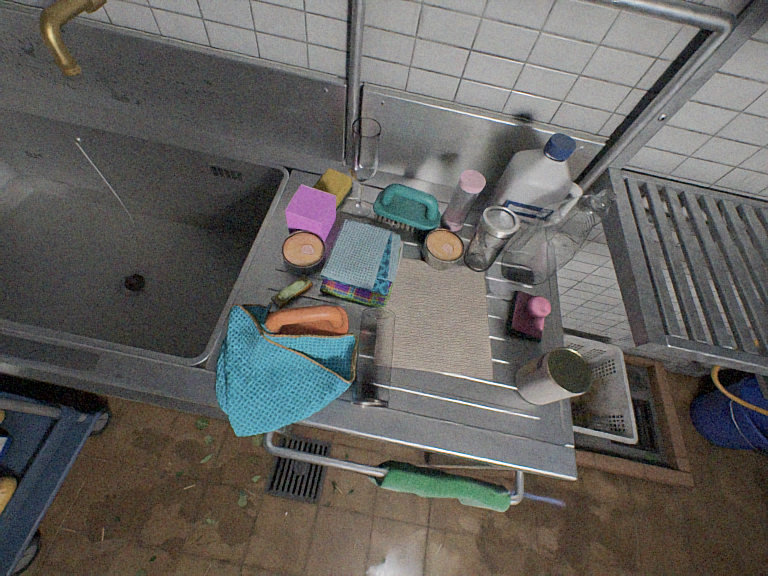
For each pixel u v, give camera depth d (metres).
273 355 0.551
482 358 0.628
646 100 0.611
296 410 0.534
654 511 1.309
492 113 0.676
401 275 0.695
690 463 1.414
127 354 0.561
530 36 0.559
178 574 1.059
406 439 0.548
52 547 1.054
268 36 0.633
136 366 0.552
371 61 0.638
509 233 0.609
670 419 1.398
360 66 0.622
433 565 1.146
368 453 1.287
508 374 0.626
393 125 0.722
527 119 0.676
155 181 0.921
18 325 0.562
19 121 0.821
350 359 0.566
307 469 1.237
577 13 0.522
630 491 1.333
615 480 1.346
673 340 0.527
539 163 0.581
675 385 1.579
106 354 0.556
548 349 0.661
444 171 0.803
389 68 0.643
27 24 0.674
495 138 0.705
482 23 0.555
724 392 1.271
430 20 0.565
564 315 1.335
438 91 0.664
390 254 0.695
